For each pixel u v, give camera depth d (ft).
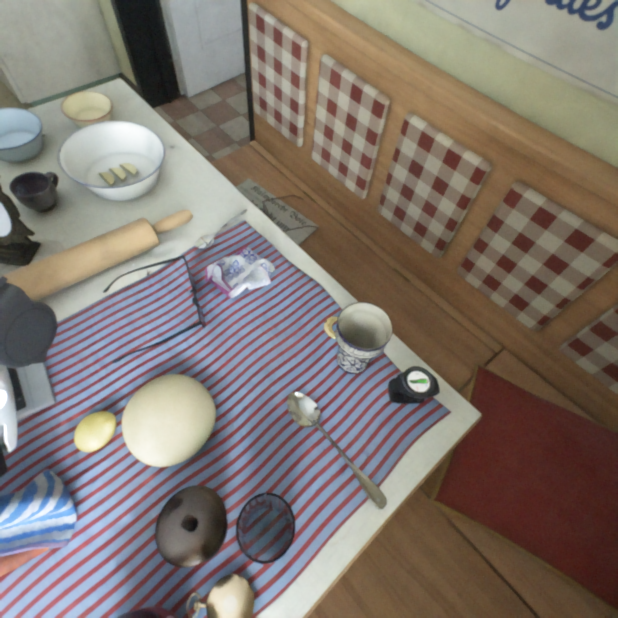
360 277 3.957
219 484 1.958
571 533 2.690
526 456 2.868
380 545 2.832
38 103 6.884
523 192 2.679
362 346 2.293
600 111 2.359
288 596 1.767
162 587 1.761
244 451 2.036
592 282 2.684
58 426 2.062
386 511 1.942
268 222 2.818
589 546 2.675
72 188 2.868
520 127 2.581
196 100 7.497
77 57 6.758
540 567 2.838
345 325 2.122
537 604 2.738
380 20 3.040
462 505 2.812
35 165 2.954
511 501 2.769
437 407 2.202
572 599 2.766
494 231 2.981
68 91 7.042
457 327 3.727
